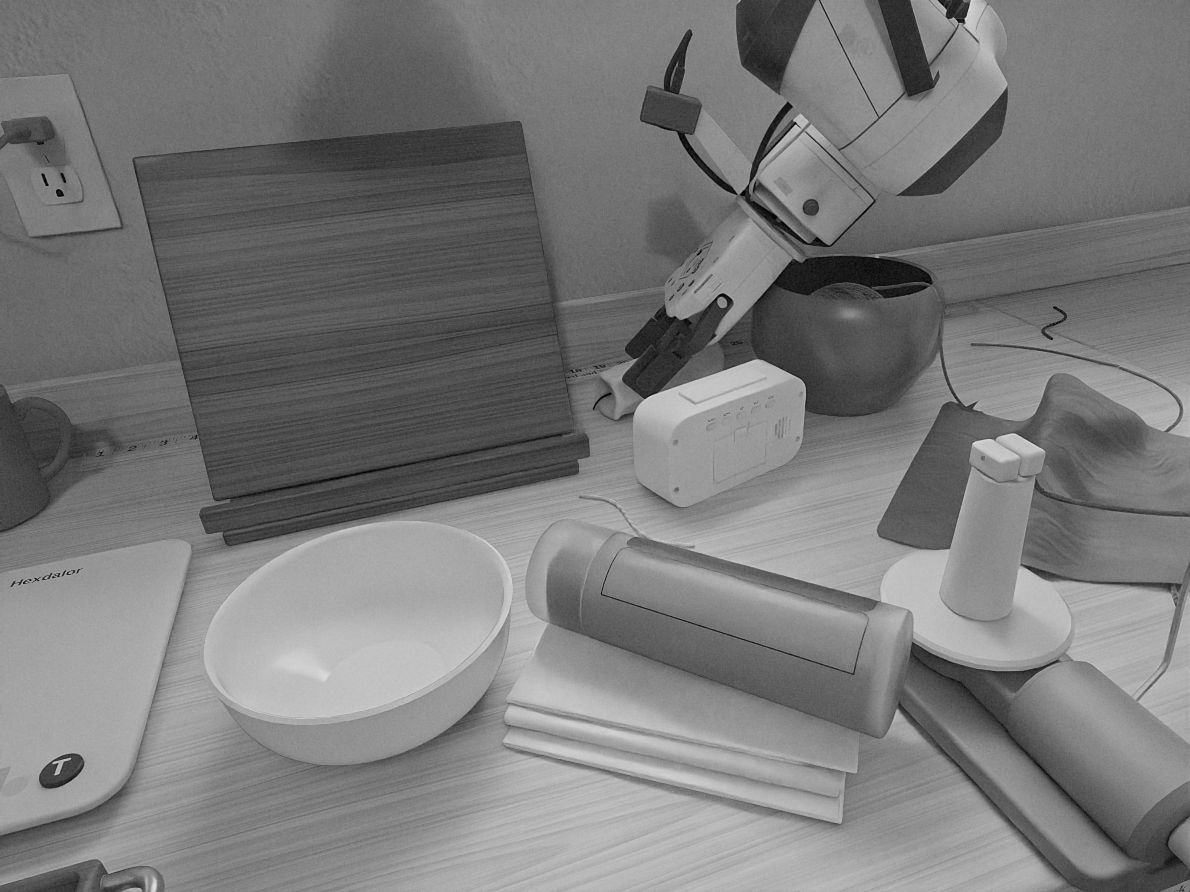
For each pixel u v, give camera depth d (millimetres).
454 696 347
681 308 607
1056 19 813
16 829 337
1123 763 295
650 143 744
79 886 306
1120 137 905
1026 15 801
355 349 588
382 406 596
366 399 593
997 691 349
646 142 742
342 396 588
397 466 608
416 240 592
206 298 559
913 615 375
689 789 352
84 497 617
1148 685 366
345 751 334
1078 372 715
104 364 687
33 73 582
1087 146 896
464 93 676
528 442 630
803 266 717
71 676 413
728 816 339
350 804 355
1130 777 291
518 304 616
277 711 385
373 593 454
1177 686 387
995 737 347
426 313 599
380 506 564
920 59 434
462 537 436
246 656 398
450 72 665
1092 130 889
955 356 763
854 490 562
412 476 563
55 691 404
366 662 425
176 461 662
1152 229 933
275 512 544
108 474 649
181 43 600
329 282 579
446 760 373
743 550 506
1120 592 450
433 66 659
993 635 360
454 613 441
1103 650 411
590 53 692
